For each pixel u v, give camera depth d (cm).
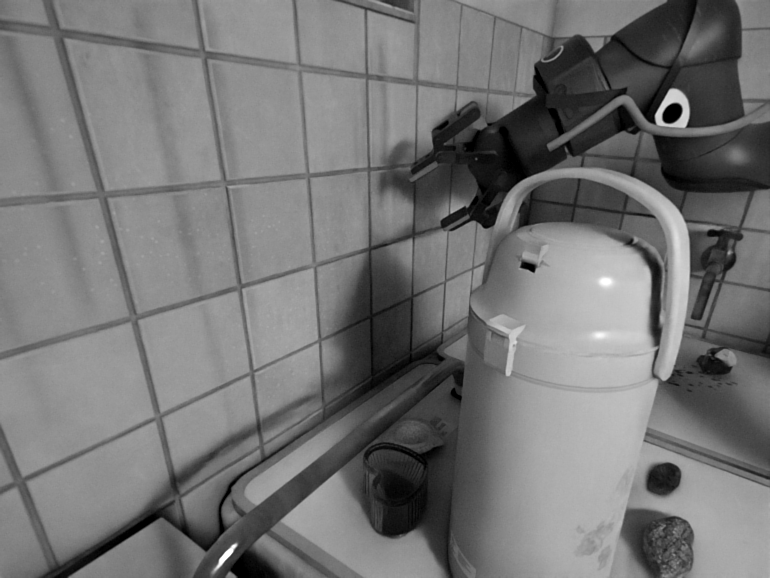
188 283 46.8
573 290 30.5
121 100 38.3
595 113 47.7
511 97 91.8
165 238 43.8
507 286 33.3
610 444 34.2
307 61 51.4
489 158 52.7
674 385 83.7
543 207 112.6
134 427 46.7
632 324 31.5
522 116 50.5
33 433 39.6
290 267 56.9
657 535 50.3
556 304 31.1
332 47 53.7
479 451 38.1
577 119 48.7
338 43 54.2
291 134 52.1
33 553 42.2
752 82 85.4
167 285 45.1
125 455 46.4
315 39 51.6
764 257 92.7
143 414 46.7
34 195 35.4
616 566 49.8
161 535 44.7
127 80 38.3
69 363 40.2
